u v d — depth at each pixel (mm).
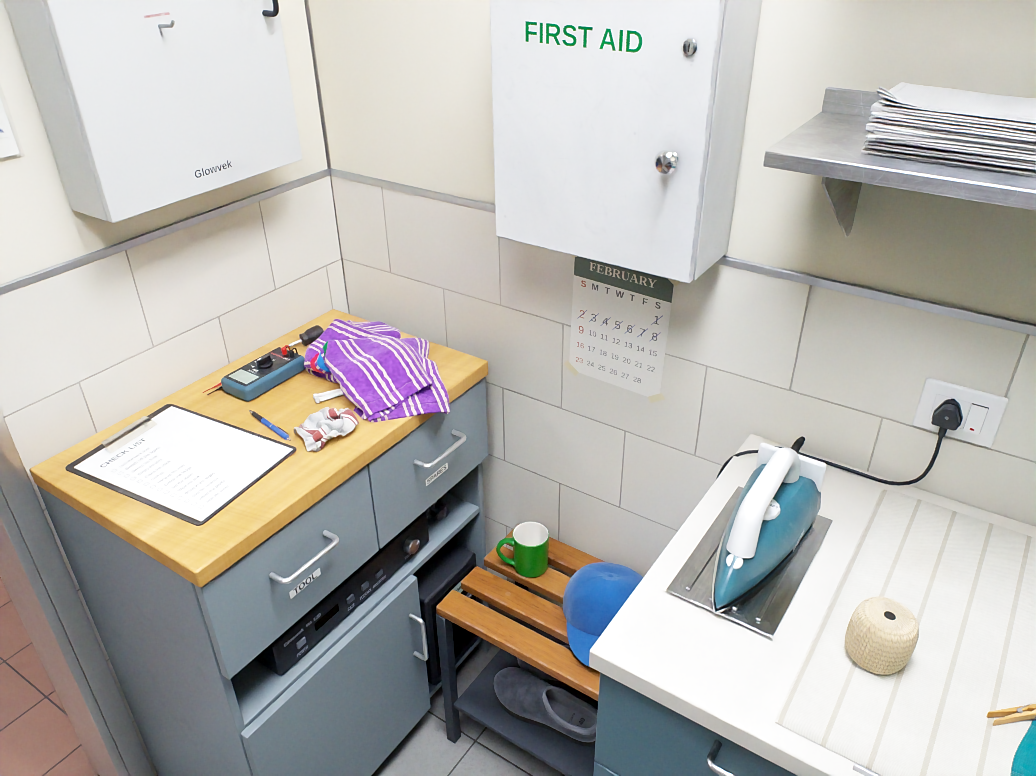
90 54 1173
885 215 1171
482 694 1883
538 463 1819
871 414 1315
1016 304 1127
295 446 1430
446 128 1548
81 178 1268
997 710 937
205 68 1329
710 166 1151
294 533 1337
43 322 1348
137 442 1439
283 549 1326
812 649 1031
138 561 1292
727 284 1355
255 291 1699
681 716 1036
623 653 1041
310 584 1412
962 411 1220
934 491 1314
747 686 997
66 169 1281
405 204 1690
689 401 1507
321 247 1819
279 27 1424
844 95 1112
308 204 1750
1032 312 1121
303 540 1361
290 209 1713
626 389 1579
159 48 1255
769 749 937
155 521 1268
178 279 1537
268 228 1679
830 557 1183
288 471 1370
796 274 1278
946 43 1037
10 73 1205
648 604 1111
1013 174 890
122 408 1518
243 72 1390
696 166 1133
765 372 1390
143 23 1223
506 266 1611
